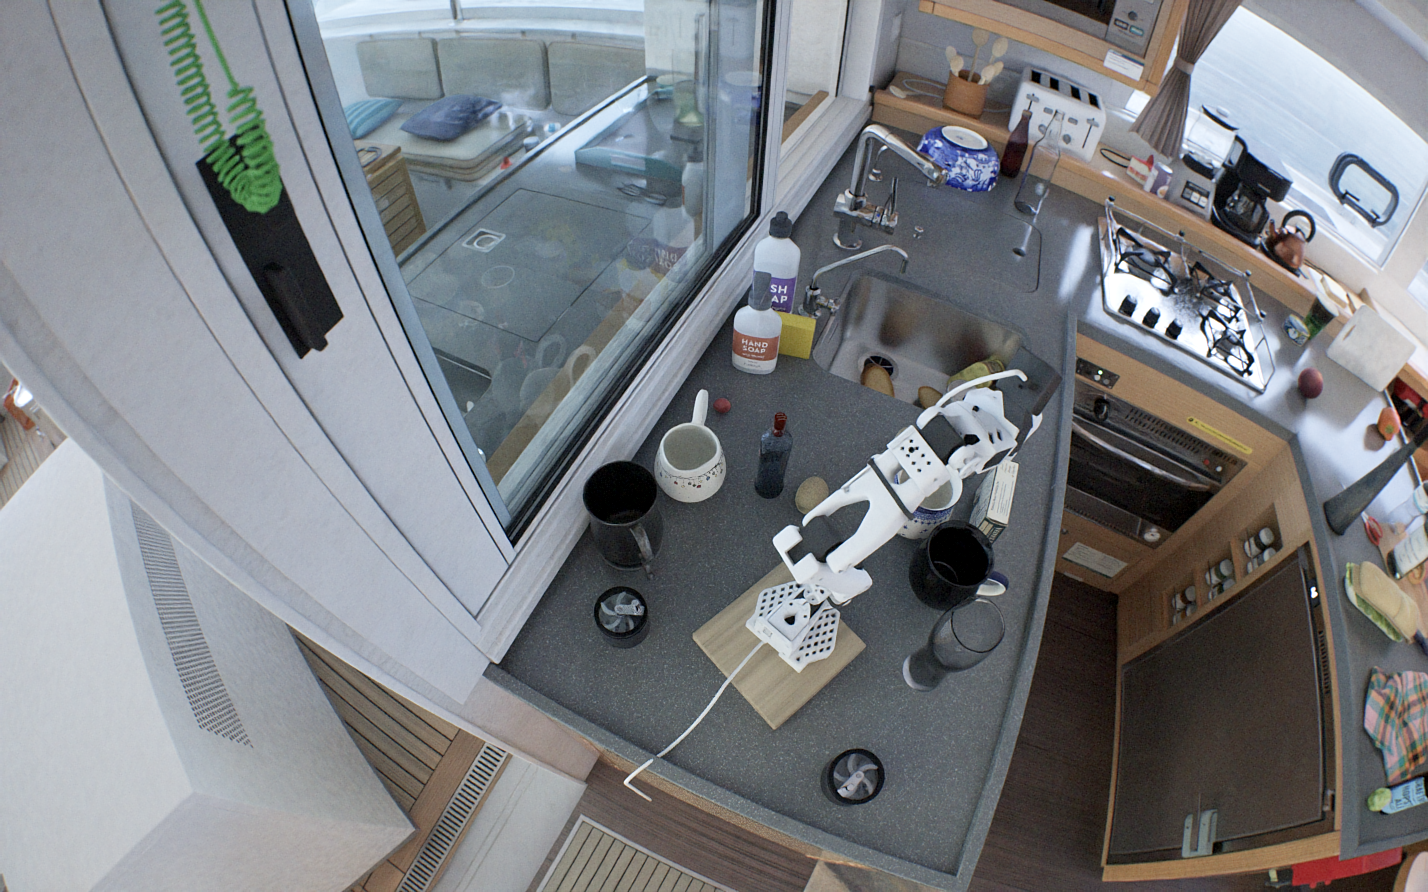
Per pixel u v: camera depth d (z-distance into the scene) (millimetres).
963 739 640
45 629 618
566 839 1311
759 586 742
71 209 142
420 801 1336
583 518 766
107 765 519
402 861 1232
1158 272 1189
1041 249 1211
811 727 657
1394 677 553
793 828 576
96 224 156
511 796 1364
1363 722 548
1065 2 1014
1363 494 699
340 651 415
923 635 720
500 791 1370
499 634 671
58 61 105
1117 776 1261
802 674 677
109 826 466
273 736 899
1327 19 775
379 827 1028
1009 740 621
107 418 196
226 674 890
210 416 254
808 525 532
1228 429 1020
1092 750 1399
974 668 691
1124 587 1565
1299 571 816
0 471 1860
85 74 119
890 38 1495
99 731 546
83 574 692
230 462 275
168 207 188
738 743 647
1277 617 851
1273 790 680
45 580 672
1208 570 1173
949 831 575
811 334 941
